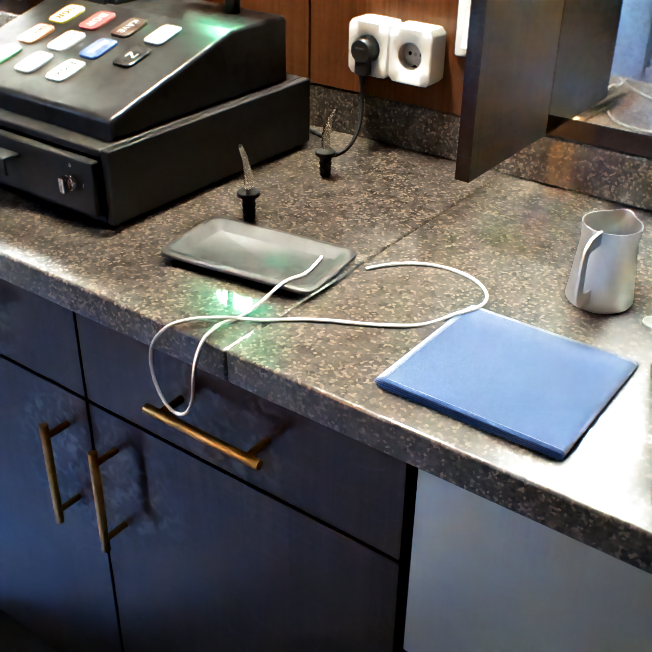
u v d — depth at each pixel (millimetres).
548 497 761
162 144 1188
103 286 1045
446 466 816
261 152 1359
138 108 1161
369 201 1264
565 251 1140
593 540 752
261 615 1156
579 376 887
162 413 1031
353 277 1073
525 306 1020
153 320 986
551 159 1303
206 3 1396
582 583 815
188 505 1151
